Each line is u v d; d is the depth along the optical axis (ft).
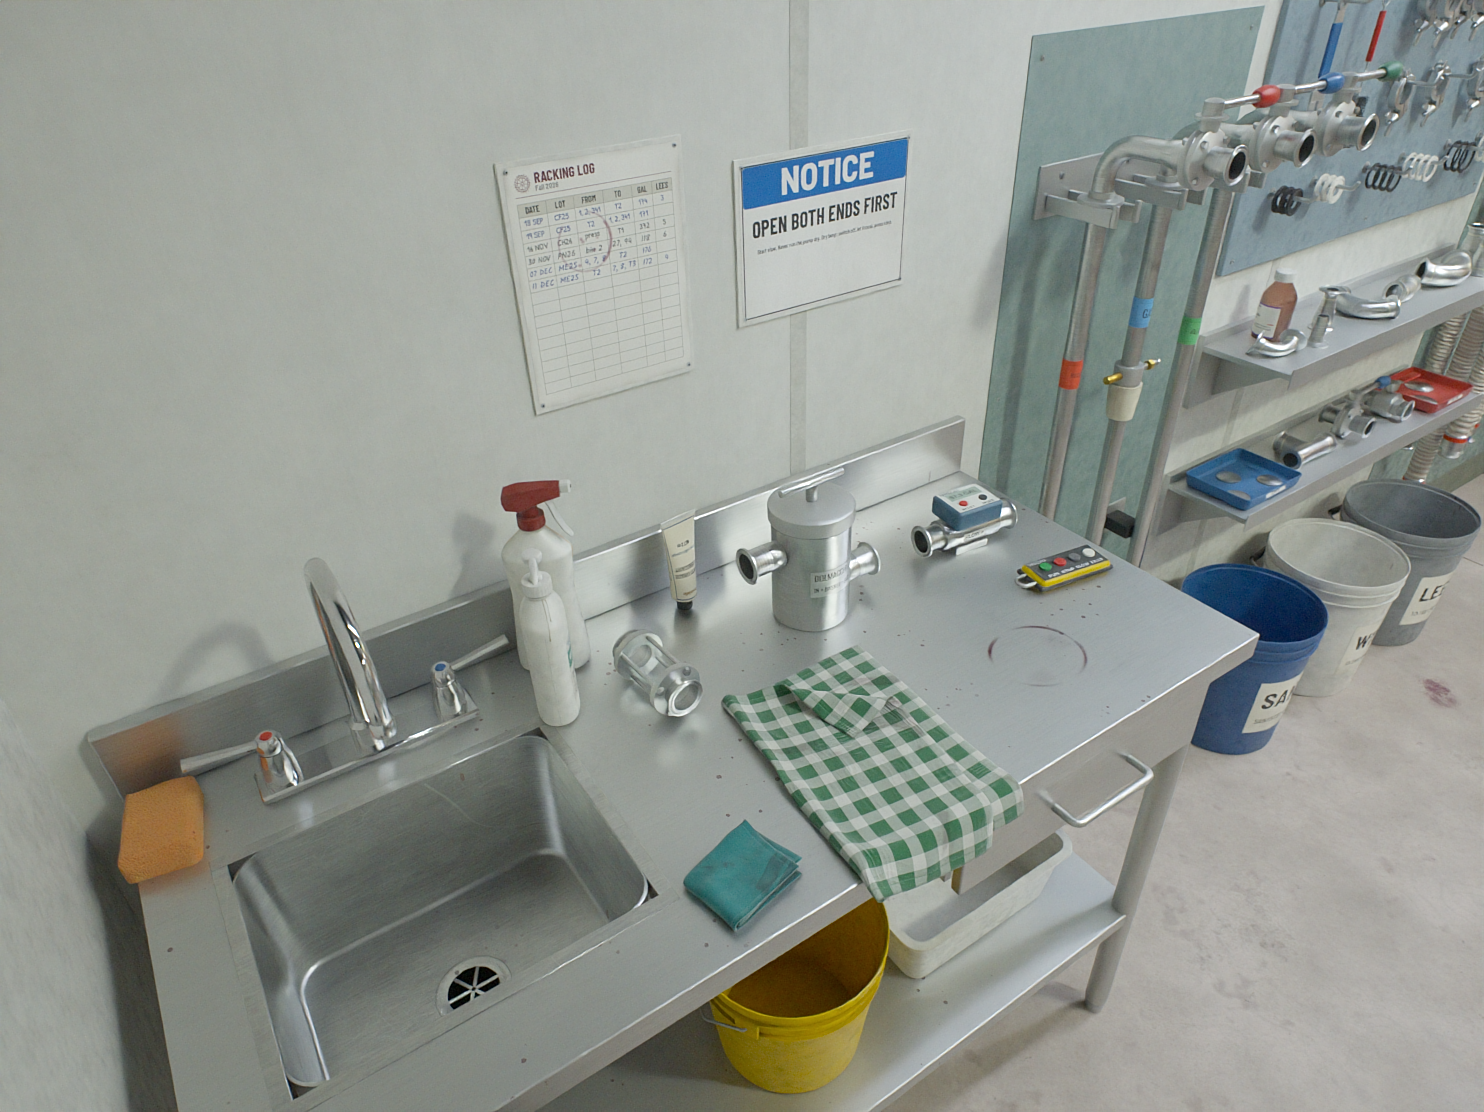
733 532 4.720
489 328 3.621
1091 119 4.892
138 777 3.580
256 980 2.984
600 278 3.766
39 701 3.328
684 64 3.576
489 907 3.940
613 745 3.783
